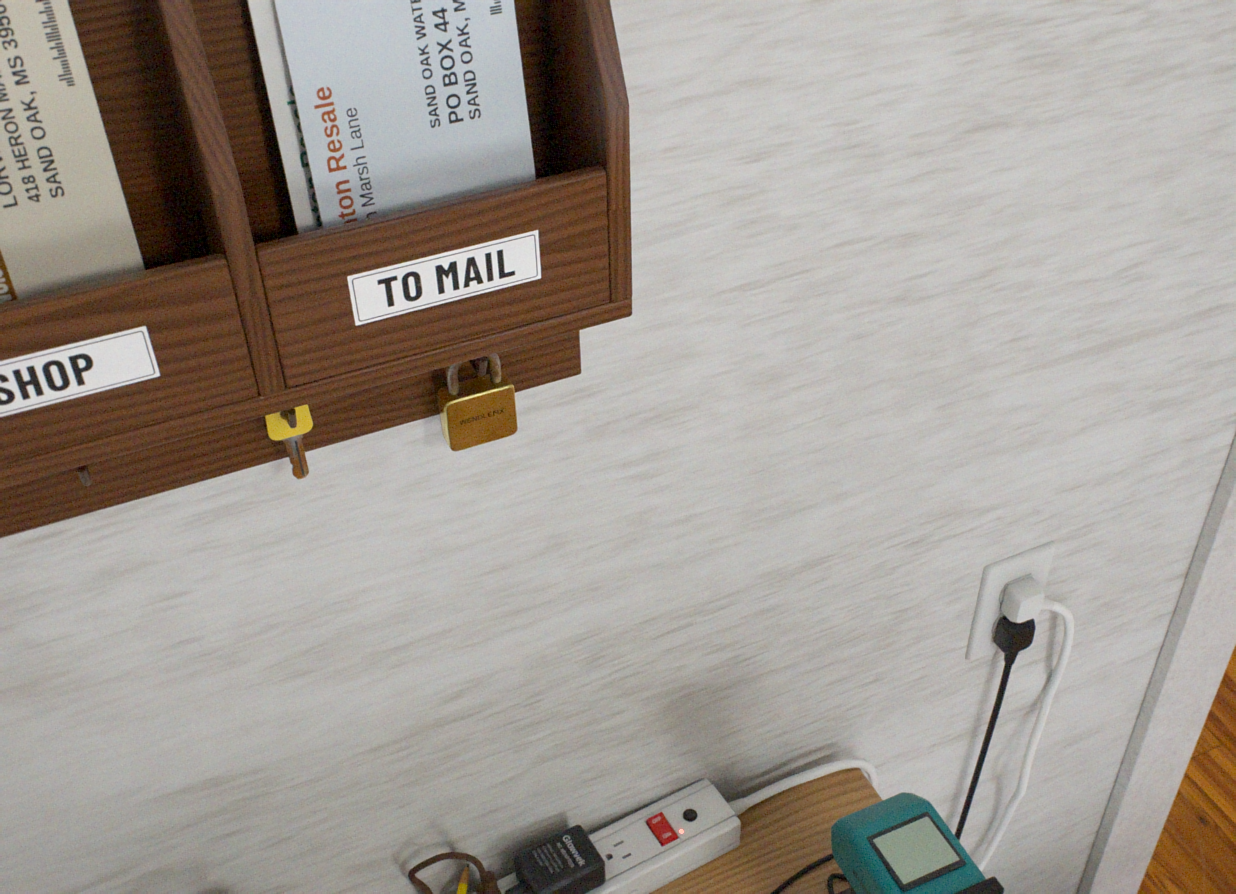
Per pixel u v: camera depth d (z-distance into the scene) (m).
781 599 1.016
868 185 0.812
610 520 0.888
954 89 0.797
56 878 0.865
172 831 0.885
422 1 0.599
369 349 0.627
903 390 0.935
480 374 0.711
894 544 1.035
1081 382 1.015
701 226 0.777
